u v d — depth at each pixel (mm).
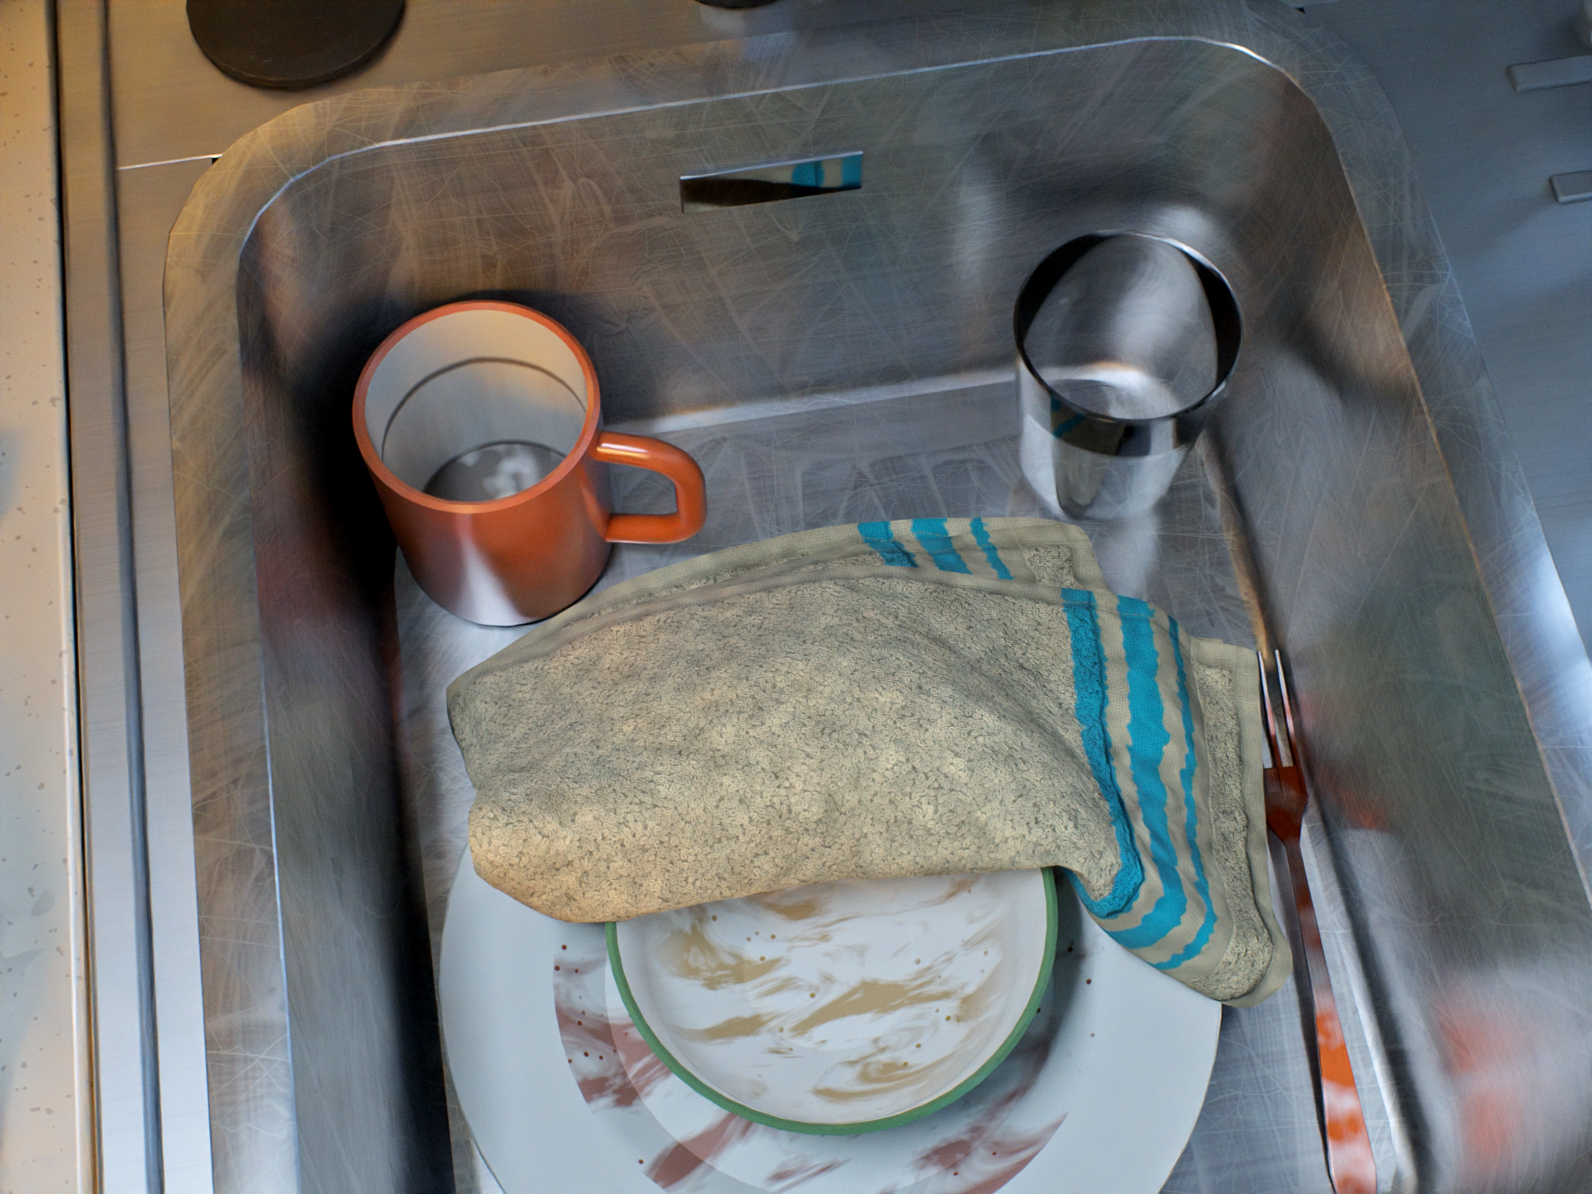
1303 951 744
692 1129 715
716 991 719
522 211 722
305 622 675
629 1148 702
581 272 753
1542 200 673
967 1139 713
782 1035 720
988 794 666
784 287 778
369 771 730
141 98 693
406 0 709
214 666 607
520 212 722
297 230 694
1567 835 587
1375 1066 727
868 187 740
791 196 736
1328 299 703
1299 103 696
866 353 820
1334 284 697
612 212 730
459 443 811
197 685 605
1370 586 698
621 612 761
